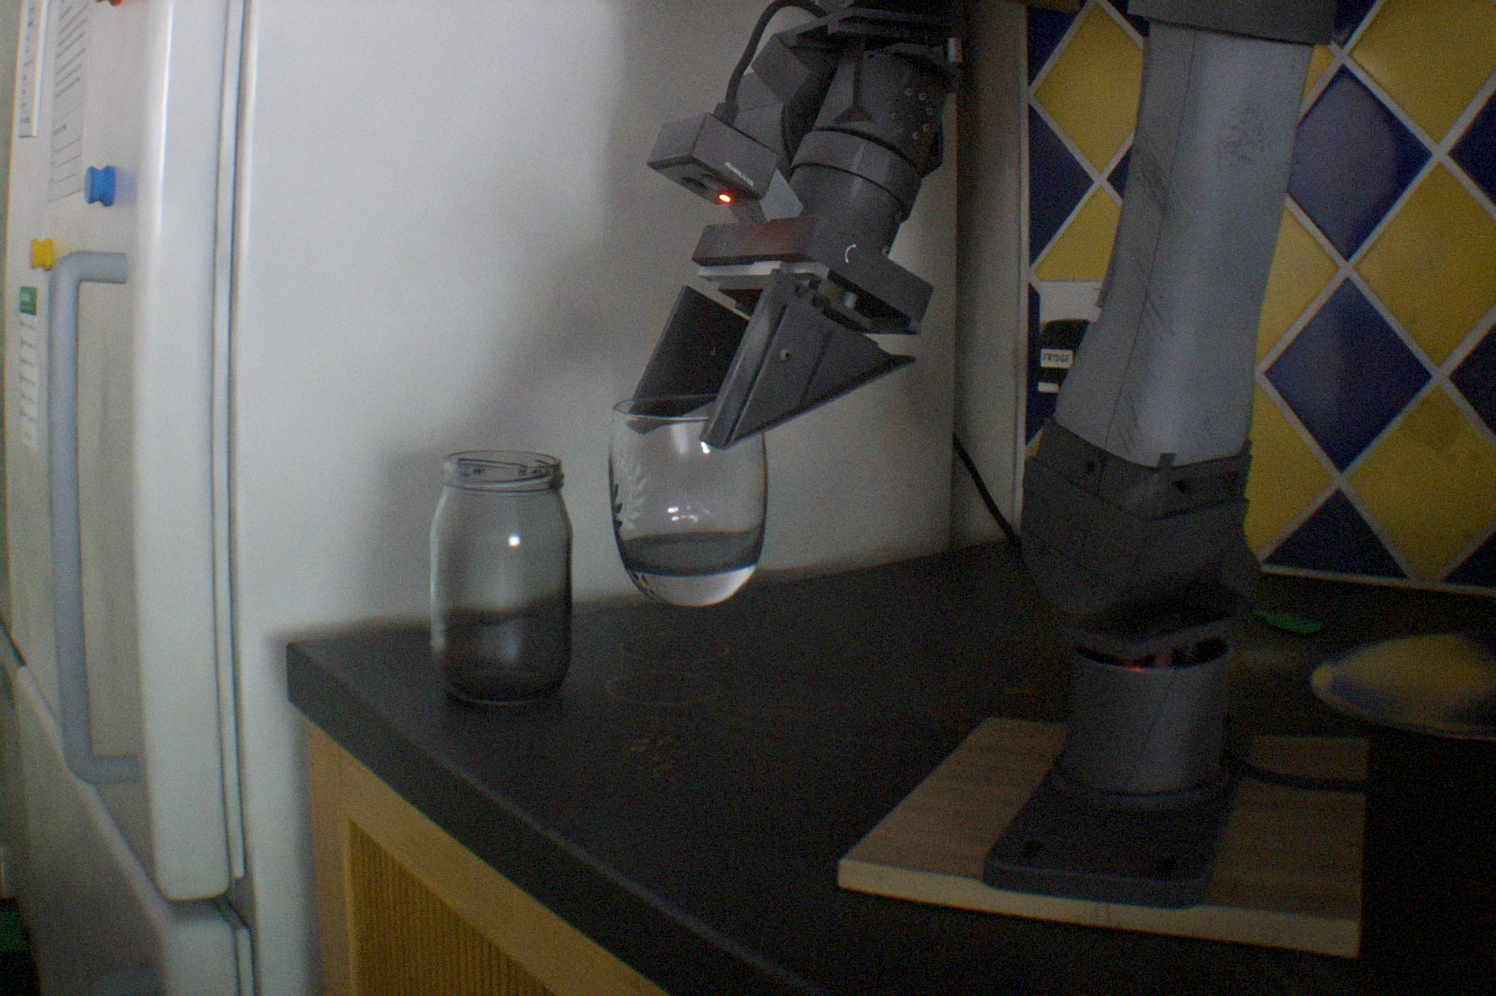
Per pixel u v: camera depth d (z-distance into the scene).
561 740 0.575
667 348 0.628
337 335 0.804
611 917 0.426
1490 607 0.686
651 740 0.579
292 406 0.781
